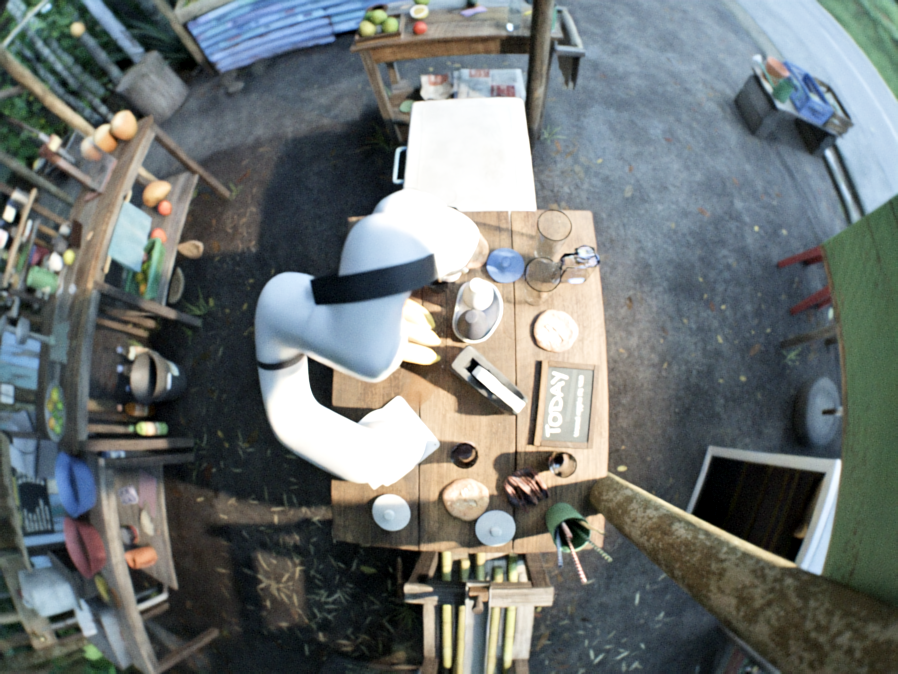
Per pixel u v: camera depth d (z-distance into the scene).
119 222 1.101
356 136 1.975
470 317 0.651
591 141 1.822
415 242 0.310
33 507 1.125
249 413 1.670
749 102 1.674
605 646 1.232
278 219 1.899
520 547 0.633
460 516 0.650
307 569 1.469
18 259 1.353
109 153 1.174
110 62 1.707
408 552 1.459
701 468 1.399
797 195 1.633
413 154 1.084
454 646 0.871
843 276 0.166
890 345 0.114
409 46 1.244
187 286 1.882
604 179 1.761
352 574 1.451
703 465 1.383
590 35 2.055
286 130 2.065
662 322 1.573
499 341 0.727
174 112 2.373
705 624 1.168
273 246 1.862
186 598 1.445
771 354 1.464
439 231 0.379
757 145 1.739
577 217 0.769
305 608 1.416
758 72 1.462
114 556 0.885
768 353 1.468
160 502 1.335
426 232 0.341
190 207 1.983
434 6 1.239
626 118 1.845
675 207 1.692
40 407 0.901
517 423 0.690
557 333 0.711
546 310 0.724
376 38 1.178
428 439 0.693
